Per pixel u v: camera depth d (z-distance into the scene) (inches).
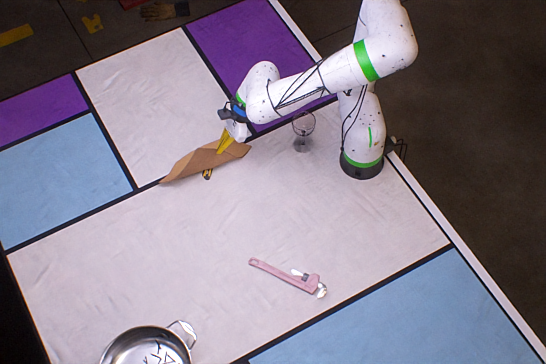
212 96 112.58
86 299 96.30
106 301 96.12
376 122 97.92
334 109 111.05
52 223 101.98
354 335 93.37
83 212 102.78
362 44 85.94
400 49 84.29
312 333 93.58
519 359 91.54
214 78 114.32
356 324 94.10
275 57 116.26
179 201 103.46
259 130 109.32
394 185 104.29
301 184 104.57
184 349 90.13
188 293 96.53
